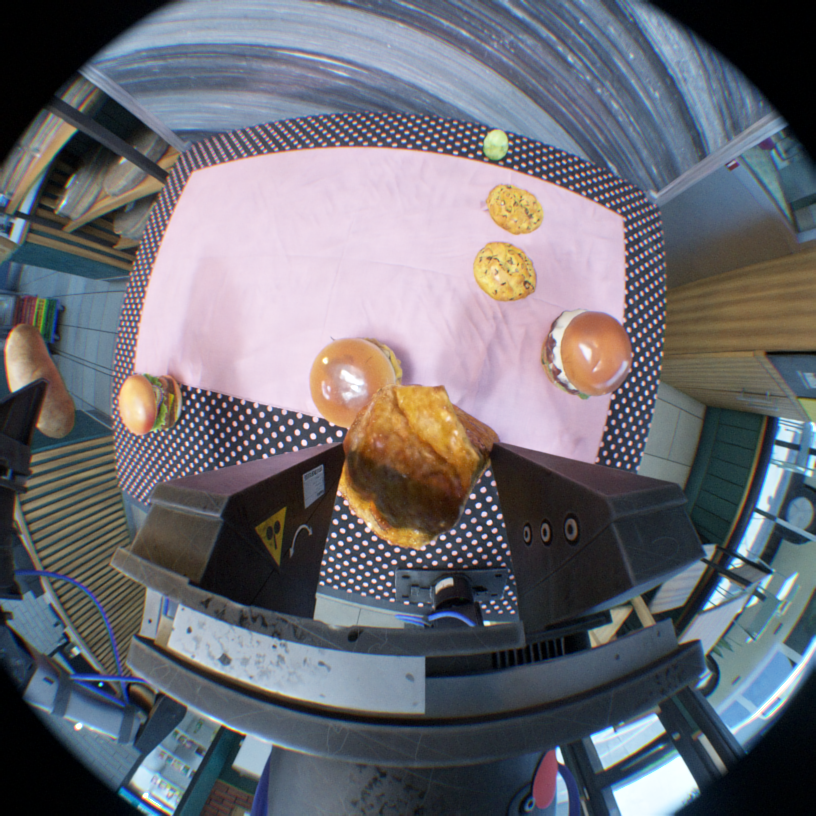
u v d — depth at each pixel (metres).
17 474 0.064
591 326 0.248
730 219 0.228
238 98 0.217
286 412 0.380
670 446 1.069
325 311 0.355
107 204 0.348
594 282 0.333
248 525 0.052
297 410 0.377
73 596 0.577
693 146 0.128
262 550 0.056
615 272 0.328
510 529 0.100
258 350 0.368
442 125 0.304
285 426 0.382
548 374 0.336
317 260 0.348
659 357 0.342
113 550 1.013
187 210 0.336
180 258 0.351
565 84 0.156
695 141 0.116
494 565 0.399
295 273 0.351
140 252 0.350
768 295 0.256
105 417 1.175
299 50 0.141
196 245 0.347
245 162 0.321
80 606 0.600
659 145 0.173
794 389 0.279
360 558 0.406
